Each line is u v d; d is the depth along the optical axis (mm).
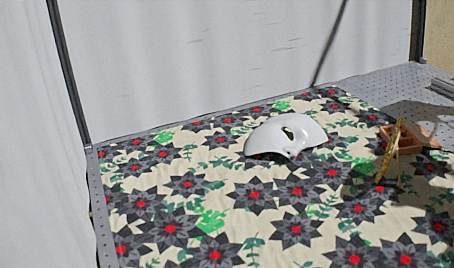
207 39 888
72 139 690
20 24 387
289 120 772
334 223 553
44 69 531
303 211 590
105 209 660
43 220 293
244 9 887
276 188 655
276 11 915
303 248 518
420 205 548
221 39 897
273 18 920
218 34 889
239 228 577
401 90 954
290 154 708
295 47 974
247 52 936
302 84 1029
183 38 867
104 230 608
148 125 925
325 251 504
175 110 934
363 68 1081
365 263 469
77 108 827
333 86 1029
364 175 648
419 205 549
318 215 576
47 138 425
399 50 1112
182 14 844
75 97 816
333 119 855
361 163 683
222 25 884
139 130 920
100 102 863
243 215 603
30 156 304
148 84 886
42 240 275
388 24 1052
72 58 797
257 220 588
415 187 591
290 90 1025
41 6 614
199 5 848
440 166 628
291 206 606
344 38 1016
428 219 516
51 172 385
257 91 992
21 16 393
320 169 687
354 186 625
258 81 981
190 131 892
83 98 842
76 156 668
